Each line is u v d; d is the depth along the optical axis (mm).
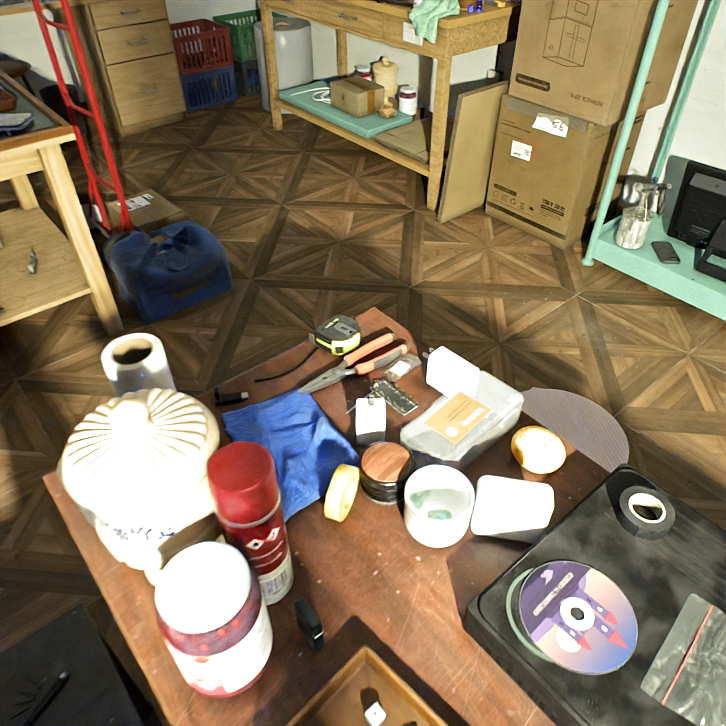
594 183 2528
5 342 2195
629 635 602
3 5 3020
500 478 707
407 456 779
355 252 2653
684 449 1798
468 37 2514
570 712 555
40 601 1452
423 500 772
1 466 1764
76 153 3497
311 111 3437
